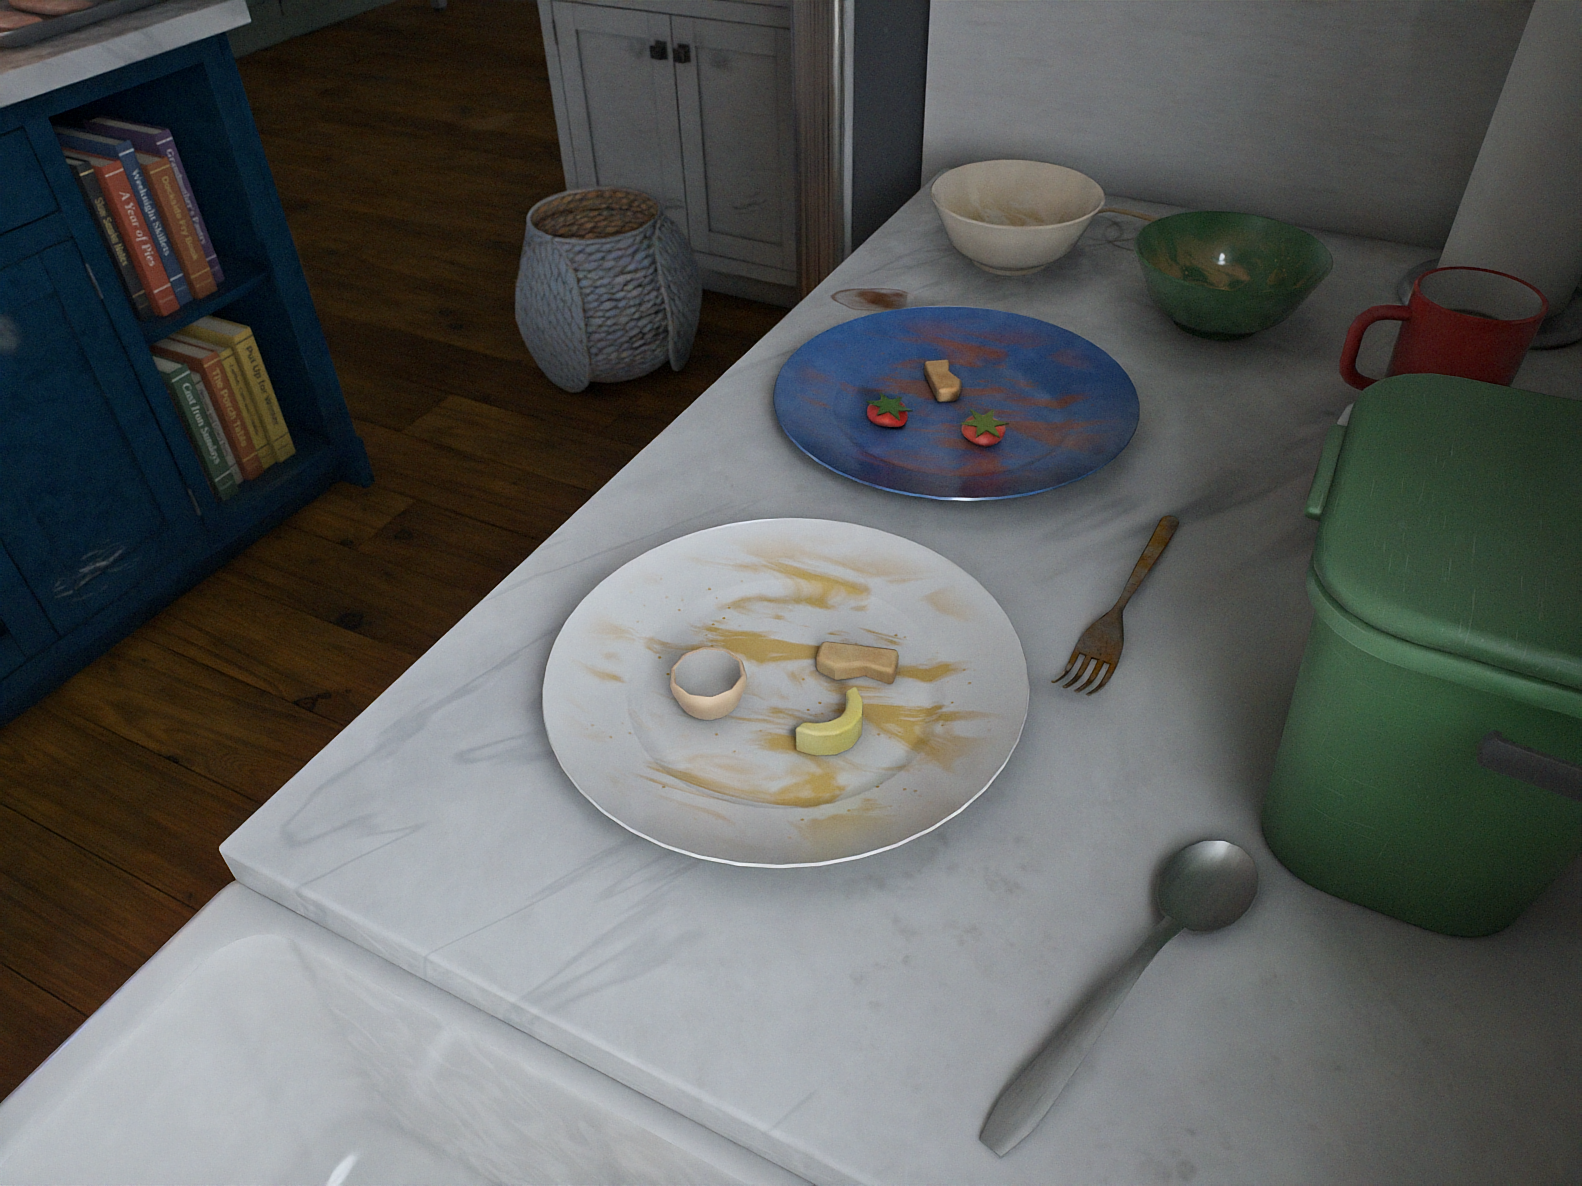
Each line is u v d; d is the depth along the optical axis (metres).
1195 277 0.967
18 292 1.643
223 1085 0.592
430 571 2.167
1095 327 0.938
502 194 3.524
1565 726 0.411
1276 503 0.756
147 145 1.854
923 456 0.796
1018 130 1.146
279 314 2.122
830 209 1.326
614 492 0.781
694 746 0.601
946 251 1.051
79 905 1.627
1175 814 0.568
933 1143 0.451
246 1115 0.614
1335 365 0.885
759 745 0.601
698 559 0.698
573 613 0.655
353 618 2.072
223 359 2.054
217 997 0.570
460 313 2.945
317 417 2.264
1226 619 0.673
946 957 0.511
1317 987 0.497
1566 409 0.503
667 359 2.663
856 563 0.696
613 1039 0.486
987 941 0.517
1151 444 0.810
